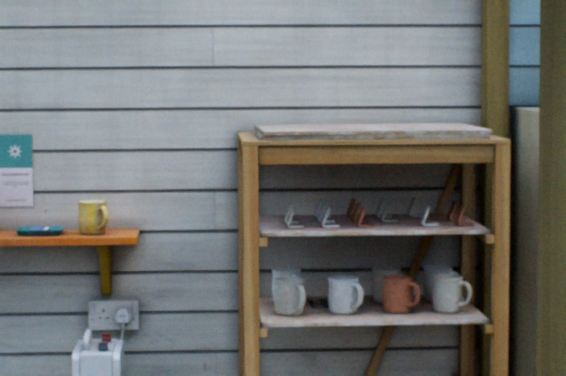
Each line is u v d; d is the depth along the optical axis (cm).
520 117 408.6
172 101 415.2
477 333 426.7
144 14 412.5
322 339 424.1
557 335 73.0
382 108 419.4
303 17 415.3
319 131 370.8
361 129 378.0
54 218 416.2
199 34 414.0
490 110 411.4
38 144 414.0
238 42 414.8
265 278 421.4
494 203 373.1
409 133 372.6
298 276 400.3
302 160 369.5
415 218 403.7
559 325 72.6
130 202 417.1
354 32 416.6
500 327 375.5
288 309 384.1
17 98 412.5
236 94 416.1
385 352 425.6
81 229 403.7
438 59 418.7
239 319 417.8
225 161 417.7
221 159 417.6
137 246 418.4
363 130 372.4
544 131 75.4
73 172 415.4
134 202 417.2
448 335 426.2
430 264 424.0
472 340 422.4
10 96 412.3
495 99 411.2
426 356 426.4
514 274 418.5
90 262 418.0
